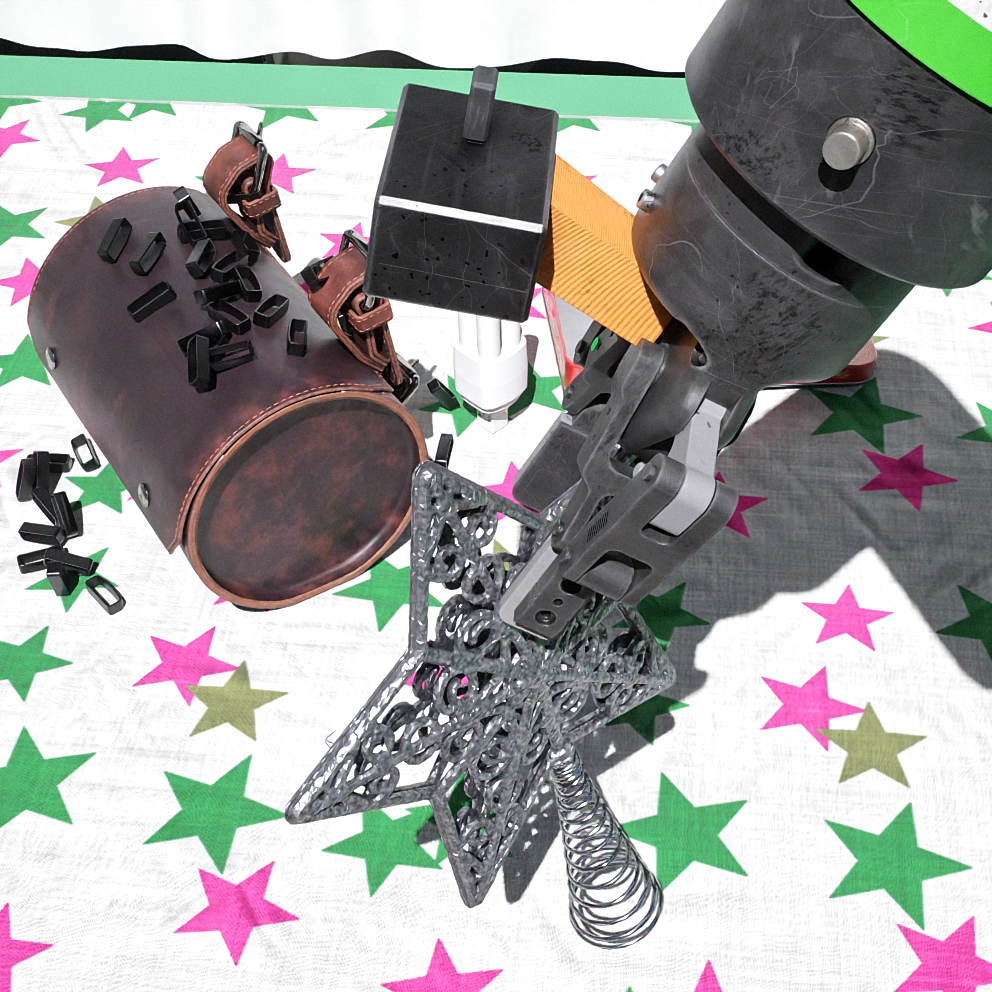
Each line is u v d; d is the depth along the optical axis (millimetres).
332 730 831
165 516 828
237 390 817
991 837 777
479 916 753
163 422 832
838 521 929
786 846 776
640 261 471
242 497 838
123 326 875
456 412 1003
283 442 831
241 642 875
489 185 457
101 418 879
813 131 411
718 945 739
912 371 1021
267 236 941
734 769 808
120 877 772
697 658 859
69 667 865
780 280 445
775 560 908
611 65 1848
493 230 447
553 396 1012
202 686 854
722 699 840
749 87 421
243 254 890
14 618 891
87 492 960
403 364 979
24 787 810
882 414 993
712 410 475
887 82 397
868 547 914
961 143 401
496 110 488
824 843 777
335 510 878
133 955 743
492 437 986
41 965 740
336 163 1203
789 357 462
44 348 937
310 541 882
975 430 981
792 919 748
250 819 794
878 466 960
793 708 834
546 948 740
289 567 885
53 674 862
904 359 1029
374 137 1227
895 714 830
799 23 408
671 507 459
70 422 1005
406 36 1305
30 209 1170
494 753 819
